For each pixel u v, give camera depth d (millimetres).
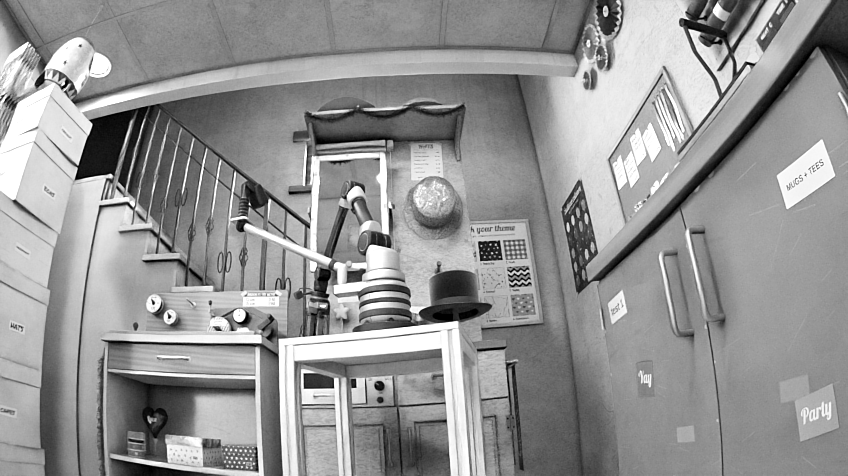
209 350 1541
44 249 1237
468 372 1282
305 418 1425
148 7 1850
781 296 444
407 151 2261
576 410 2782
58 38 1810
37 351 1141
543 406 2792
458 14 2234
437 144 2281
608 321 1008
